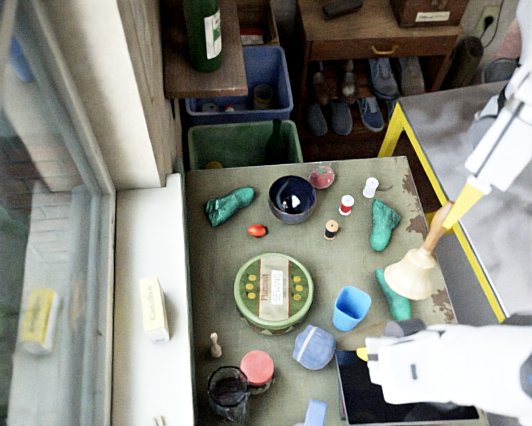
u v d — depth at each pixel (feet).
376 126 7.861
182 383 2.632
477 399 1.677
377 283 3.709
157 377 2.639
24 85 4.576
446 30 6.495
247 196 3.851
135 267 2.926
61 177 4.943
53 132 4.349
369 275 3.735
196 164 5.598
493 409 1.661
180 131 5.309
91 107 2.555
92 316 2.629
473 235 3.953
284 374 3.352
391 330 2.237
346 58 6.719
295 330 3.501
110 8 2.099
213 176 4.069
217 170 4.099
